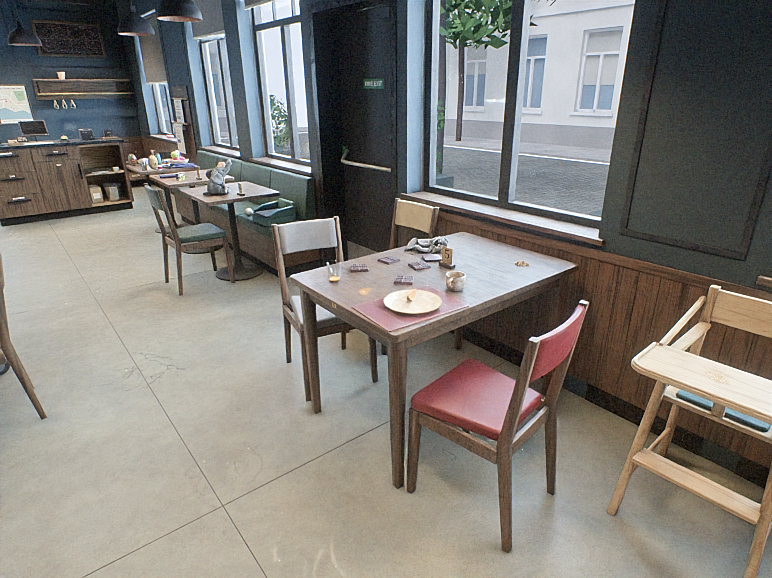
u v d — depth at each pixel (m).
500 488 1.686
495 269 2.310
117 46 7.965
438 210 3.043
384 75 3.545
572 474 2.106
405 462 2.184
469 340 3.207
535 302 2.713
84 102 7.911
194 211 5.013
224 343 3.228
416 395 1.868
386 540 1.808
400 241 3.529
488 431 1.690
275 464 2.181
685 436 2.228
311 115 4.058
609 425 2.408
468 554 1.750
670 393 1.726
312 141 4.146
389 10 3.043
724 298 1.783
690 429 2.205
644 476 2.091
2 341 2.292
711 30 1.787
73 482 2.093
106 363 3.007
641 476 2.091
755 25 1.686
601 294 2.386
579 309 1.644
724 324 1.806
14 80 7.301
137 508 1.959
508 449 1.630
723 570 1.683
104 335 3.352
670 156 1.997
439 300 1.924
